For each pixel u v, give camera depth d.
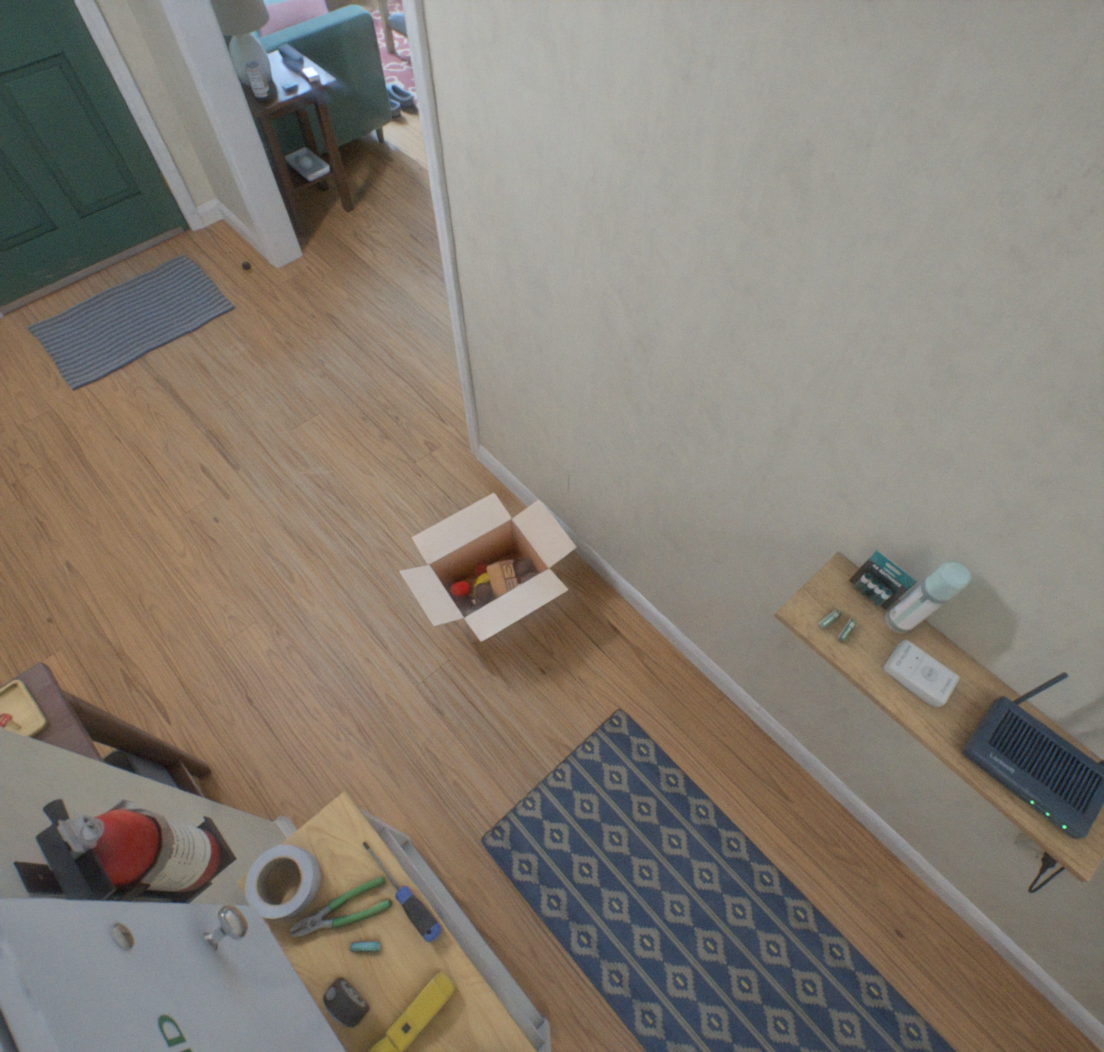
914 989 1.785
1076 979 1.640
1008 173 0.748
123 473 2.540
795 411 1.208
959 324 0.891
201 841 0.958
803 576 1.489
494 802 1.993
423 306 3.008
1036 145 0.714
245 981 0.629
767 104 0.908
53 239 2.867
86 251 2.984
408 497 2.511
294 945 1.178
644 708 2.139
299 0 3.257
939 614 1.243
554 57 1.136
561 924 1.840
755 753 2.077
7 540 2.391
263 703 2.124
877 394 1.054
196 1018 0.514
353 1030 1.120
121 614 2.262
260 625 2.252
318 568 2.360
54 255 2.909
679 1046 1.712
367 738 2.077
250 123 2.620
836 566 1.329
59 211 2.815
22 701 1.313
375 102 3.381
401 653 2.213
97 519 2.440
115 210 2.955
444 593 2.075
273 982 0.683
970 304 0.865
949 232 0.832
